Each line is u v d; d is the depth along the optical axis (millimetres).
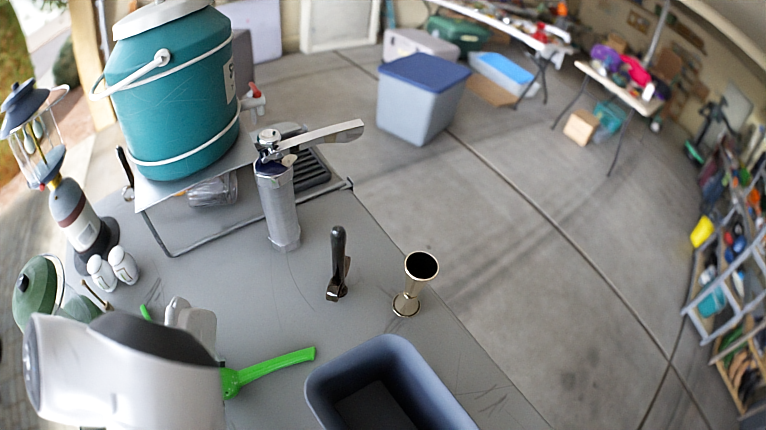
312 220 605
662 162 2864
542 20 5385
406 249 1509
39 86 2992
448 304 1346
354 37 3125
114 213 529
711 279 1296
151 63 258
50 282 192
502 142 2260
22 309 139
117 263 388
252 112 1954
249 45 1551
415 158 1968
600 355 1218
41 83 3116
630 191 2202
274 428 351
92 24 1136
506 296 1404
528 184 1975
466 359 464
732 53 2490
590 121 2405
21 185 1243
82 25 1056
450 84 1775
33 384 55
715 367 1084
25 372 59
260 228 575
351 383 362
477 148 2147
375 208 1652
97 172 1531
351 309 499
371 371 376
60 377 73
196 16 297
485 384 437
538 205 1854
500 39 4347
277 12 2480
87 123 1933
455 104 2135
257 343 433
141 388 105
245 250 538
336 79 2585
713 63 3136
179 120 355
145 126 328
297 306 487
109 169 1568
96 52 1347
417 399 336
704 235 1775
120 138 1800
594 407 1034
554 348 1240
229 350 415
